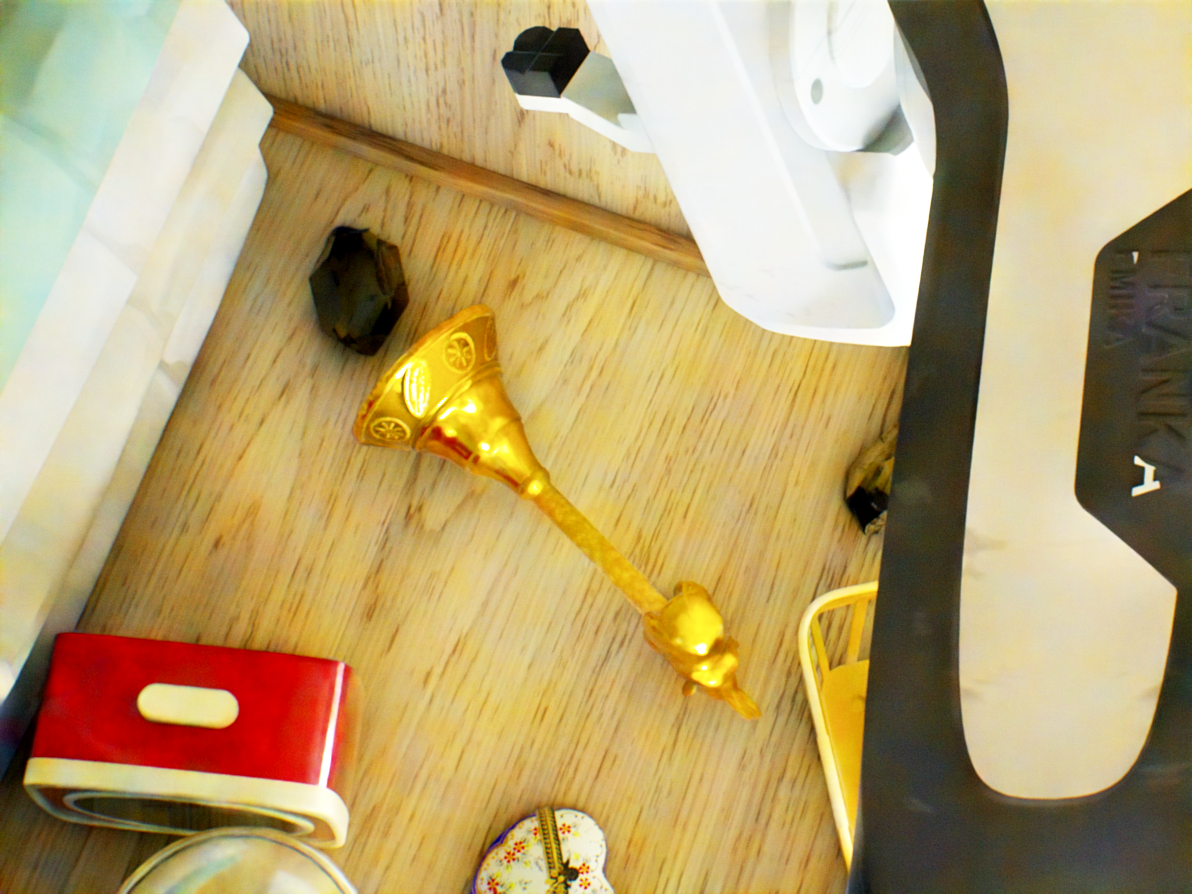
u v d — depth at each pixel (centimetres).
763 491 112.0
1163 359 39.2
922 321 41.5
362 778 106.1
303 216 115.2
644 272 115.4
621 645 109.0
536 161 112.7
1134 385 39.0
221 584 108.7
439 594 109.2
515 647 108.6
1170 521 37.5
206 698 97.7
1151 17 43.2
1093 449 38.5
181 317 107.2
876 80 67.0
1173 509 37.6
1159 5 43.3
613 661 108.7
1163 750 35.4
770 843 106.4
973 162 43.0
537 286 114.8
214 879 88.4
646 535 110.9
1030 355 40.0
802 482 112.3
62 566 98.8
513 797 106.3
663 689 108.4
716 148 68.9
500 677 108.1
